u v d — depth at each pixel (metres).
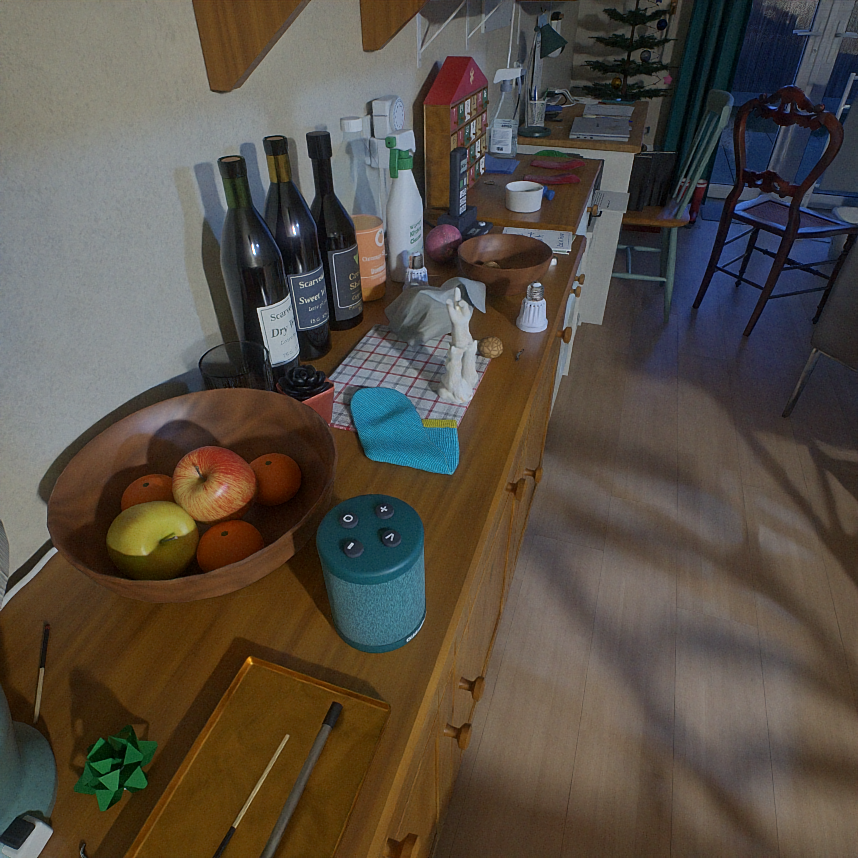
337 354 0.864
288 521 0.593
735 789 1.095
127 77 0.570
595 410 2.058
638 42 3.009
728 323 2.542
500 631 1.380
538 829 1.053
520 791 1.105
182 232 0.691
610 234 2.296
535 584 1.484
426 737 0.601
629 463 1.836
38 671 0.474
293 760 0.417
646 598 1.443
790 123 2.012
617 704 1.234
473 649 0.915
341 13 0.927
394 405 0.748
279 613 0.517
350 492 0.635
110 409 0.640
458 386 0.750
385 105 1.045
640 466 1.824
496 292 0.993
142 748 0.412
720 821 1.053
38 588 0.540
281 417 0.645
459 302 0.685
